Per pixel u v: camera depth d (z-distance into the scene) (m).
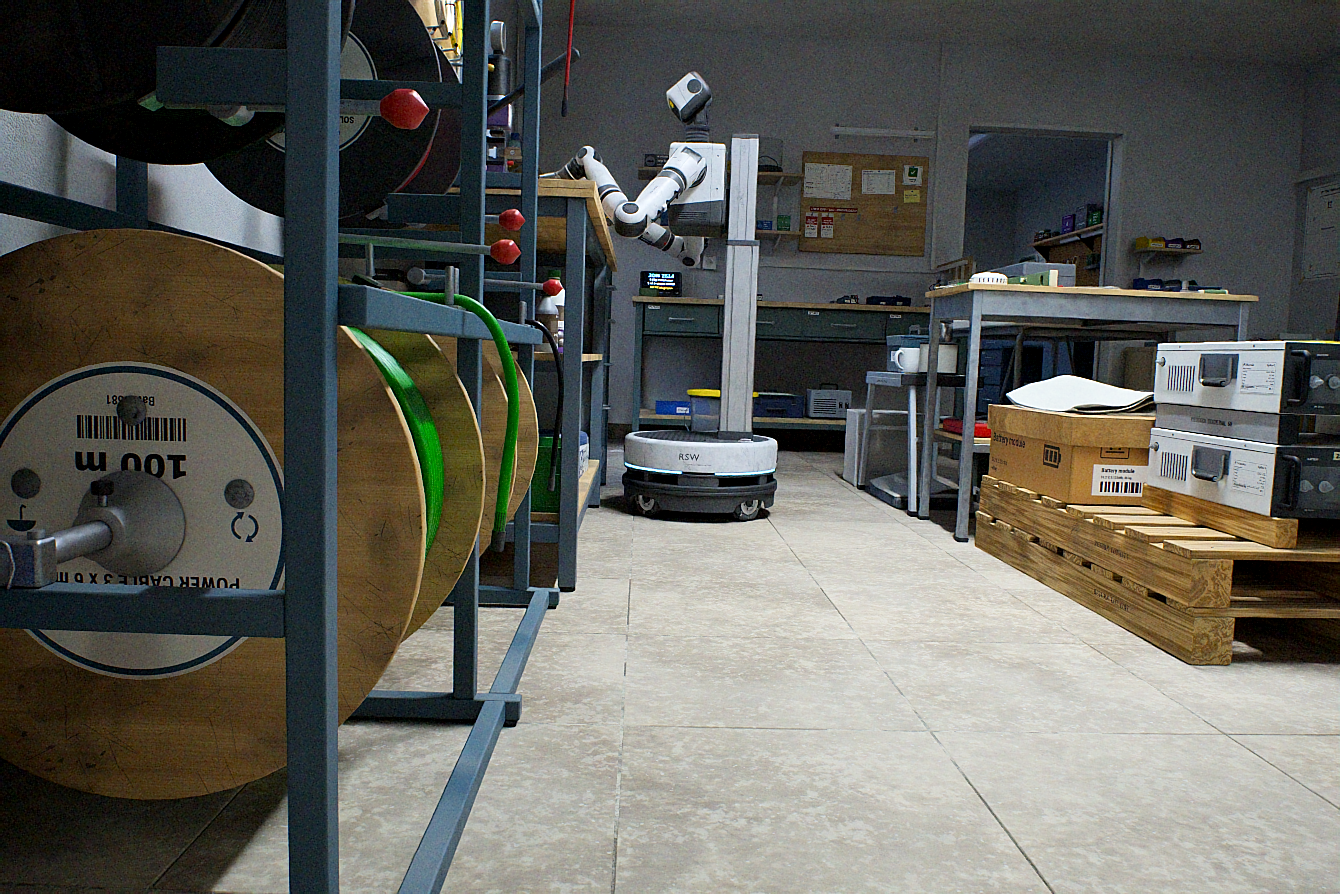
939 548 2.768
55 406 0.856
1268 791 1.197
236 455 0.865
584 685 1.520
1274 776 1.243
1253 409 1.809
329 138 0.656
